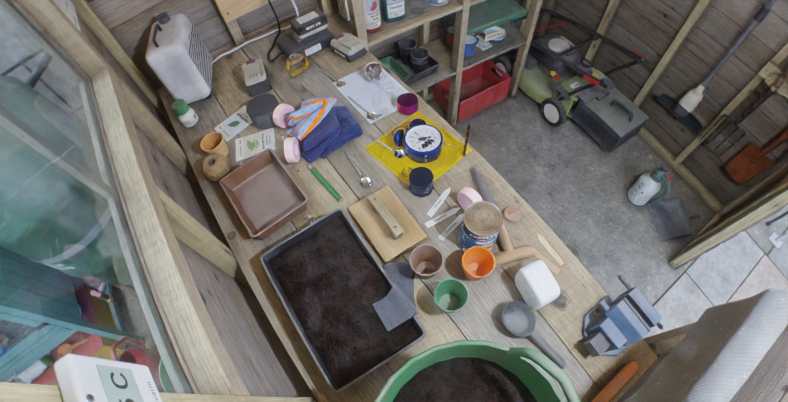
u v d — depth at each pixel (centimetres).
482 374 60.2
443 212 88.3
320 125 91.6
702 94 146.6
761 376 45.5
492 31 171.0
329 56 109.6
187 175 102.6
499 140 200.6
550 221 182.5
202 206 101.9
